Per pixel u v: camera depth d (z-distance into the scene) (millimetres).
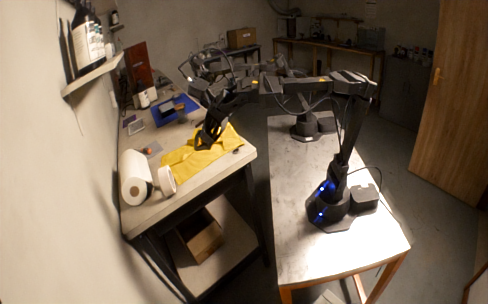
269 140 1135
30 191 85
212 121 479
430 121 1756
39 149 132
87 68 332
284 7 4135
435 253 1304
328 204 668
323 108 3429
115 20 1482
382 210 735
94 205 346
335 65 3953
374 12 2965
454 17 1239
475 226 1411
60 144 226
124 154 640
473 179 1531
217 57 2828
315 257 598
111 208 480
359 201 707
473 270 1088
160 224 654
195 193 684
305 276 547
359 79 498
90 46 323
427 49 2579
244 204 1804
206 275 1020
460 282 1052
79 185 287
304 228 687
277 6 3677
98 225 327
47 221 115
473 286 888
